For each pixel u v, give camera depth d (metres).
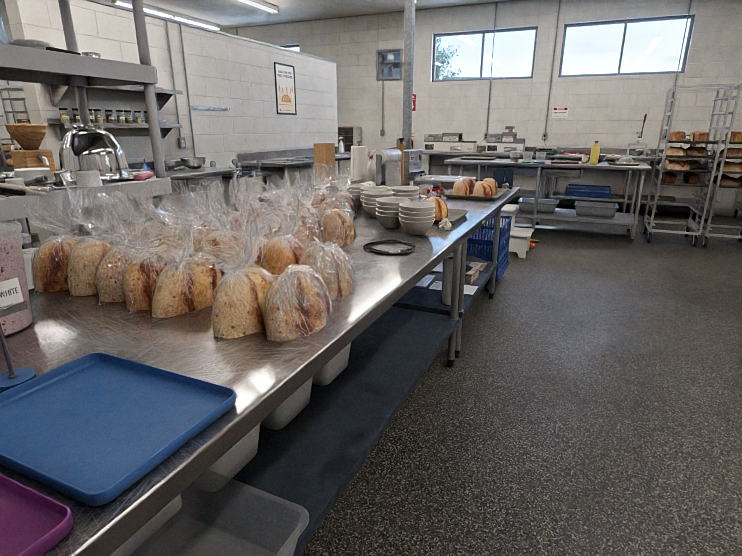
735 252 5.168
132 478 0.571
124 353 0.912
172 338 0.977
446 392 2.417
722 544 1.540
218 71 5.310
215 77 5.281
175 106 4.830
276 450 1.525
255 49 5.827
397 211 1.983
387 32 8.627
